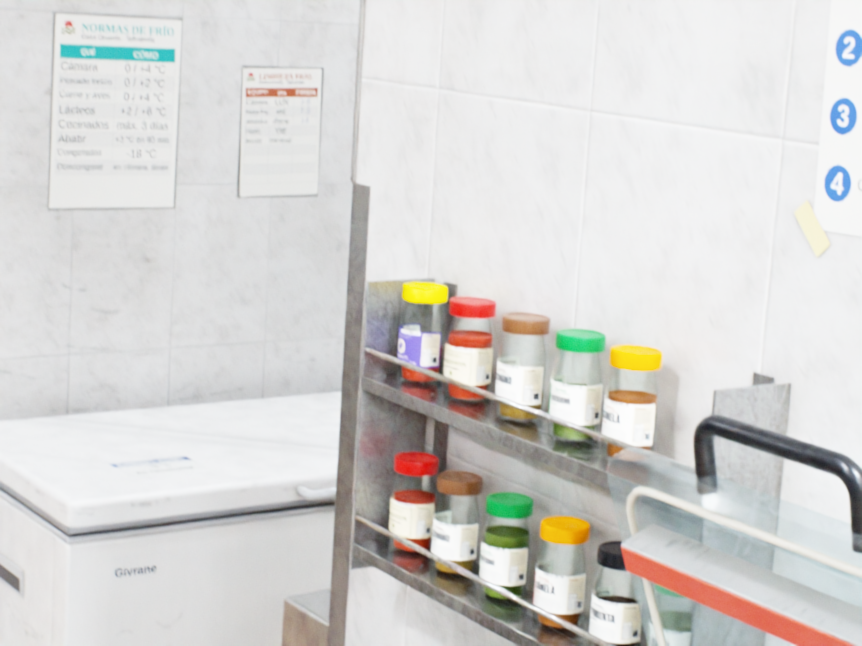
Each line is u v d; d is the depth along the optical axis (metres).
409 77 1.945
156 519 3.449
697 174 1.585
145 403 4.206
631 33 1.647
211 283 4.246
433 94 1.910
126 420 3.971
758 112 1.520
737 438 1.195
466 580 1.828
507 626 1.705
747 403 1.478
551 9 1.740
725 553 1.246
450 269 1.900
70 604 3.388
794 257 1.494
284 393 4.415
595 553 1.727
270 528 3.607
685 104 1.593
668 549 1.269
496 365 1.842
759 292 1.530
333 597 2.128
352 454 2.077
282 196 4.311
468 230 1.870
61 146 3.972
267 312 4.346
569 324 1.742
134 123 4.060
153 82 4.068
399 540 1.851
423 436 1.951
